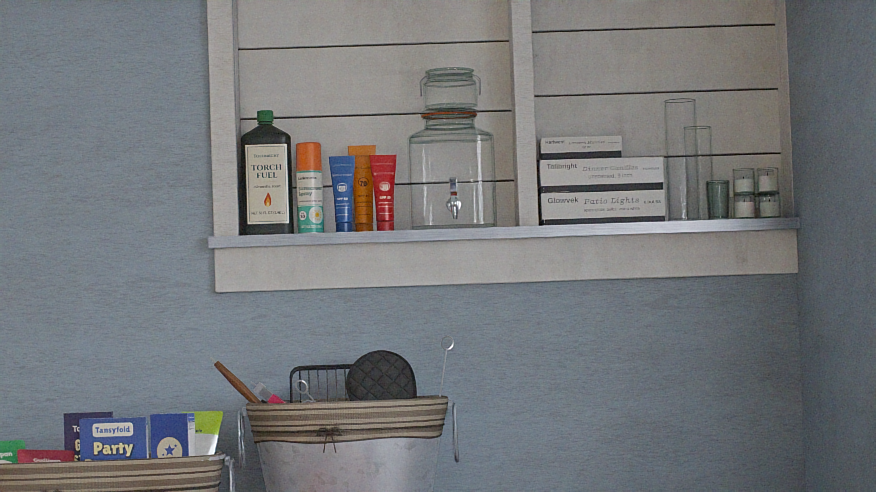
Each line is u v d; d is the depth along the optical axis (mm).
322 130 4504
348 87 4509
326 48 4512
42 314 4362
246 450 4356
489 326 4375
